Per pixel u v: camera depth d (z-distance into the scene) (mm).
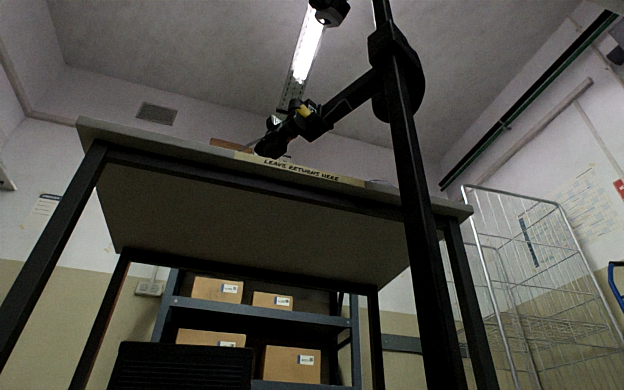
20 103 2728
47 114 2868
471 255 3375
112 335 2191
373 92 911
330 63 3211
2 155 2603
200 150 723
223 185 755
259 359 2235
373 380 1091
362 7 2805
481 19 2866
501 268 2899
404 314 2929
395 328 2832
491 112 3504
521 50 3077
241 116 3609
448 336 439
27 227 2381
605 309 2050
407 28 2936
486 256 3180
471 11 2816
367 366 2590
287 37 3016
